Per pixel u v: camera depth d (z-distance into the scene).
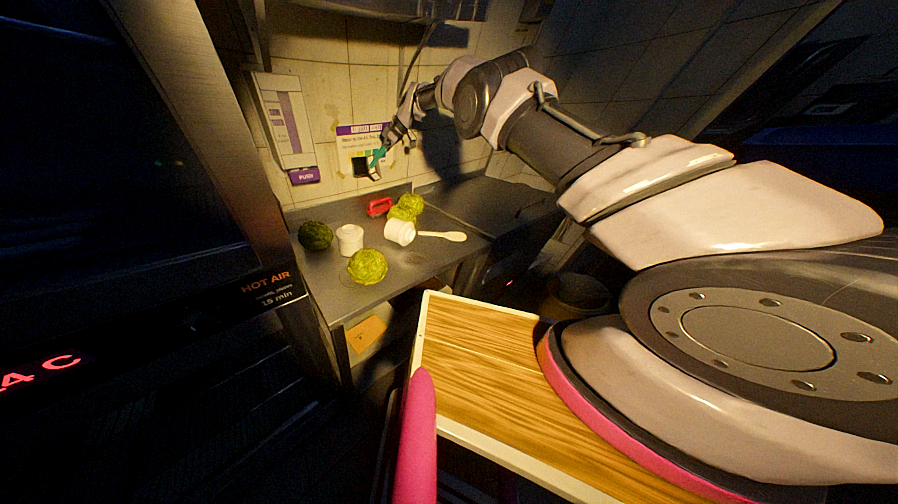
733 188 0.220
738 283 0.205
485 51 0.982
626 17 1.227
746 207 0.215
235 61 0.596
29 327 0.299
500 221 0.947
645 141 0.255
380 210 0.999
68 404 0.372
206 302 0.383
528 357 0.374
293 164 0.680
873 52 2.168
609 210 0.267
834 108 2.066
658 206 0.236
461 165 1.291
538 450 0.289
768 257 0.200
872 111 2.009
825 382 0.193
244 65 0.606
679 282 0.227
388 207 1.024
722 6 1.076
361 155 0.900
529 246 1.139
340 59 0.708
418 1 0.545
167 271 0.329
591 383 0.299
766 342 0.203
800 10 0.997
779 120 2.380
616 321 0.306
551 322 0.430
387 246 0.830
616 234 0.261
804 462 0.222
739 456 0.242
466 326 0.415
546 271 1.824
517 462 0.281
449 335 0.399
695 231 0.224
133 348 0.368
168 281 0.337
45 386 0.343
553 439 0.298
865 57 2.184
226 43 0.581
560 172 0.314
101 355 0.352
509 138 0.375
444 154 1.165
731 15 1.068
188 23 0.233
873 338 0.178
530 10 0.960
